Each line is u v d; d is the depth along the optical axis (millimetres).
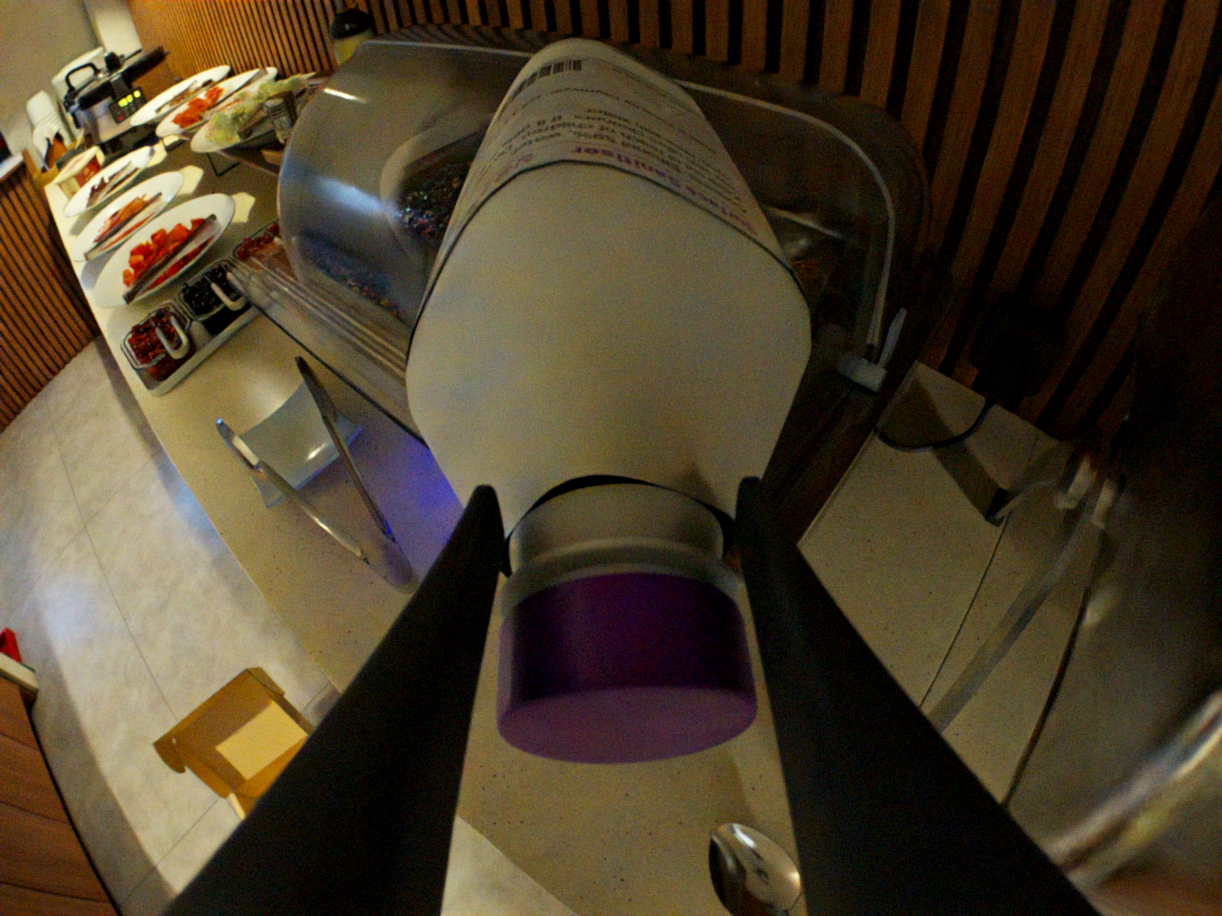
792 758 60
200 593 1501
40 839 812
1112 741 140
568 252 104
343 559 558
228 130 888
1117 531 231
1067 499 268
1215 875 88
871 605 501
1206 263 223
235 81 1153
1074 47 326
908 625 487
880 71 462
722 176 150
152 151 1240
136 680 1336
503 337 106
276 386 704
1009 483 560
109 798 1120
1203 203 323
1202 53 244
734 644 86
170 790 1159
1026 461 574
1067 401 552
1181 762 102
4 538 1639
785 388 122
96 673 1339
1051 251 465
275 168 865
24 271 1821
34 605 1468
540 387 100
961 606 491
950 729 429
